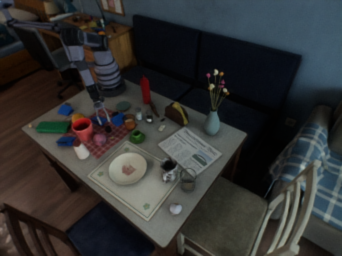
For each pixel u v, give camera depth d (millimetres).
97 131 1327
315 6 1343
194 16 1884
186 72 2129
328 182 1338
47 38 2682
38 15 3504
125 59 2514
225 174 1500
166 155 1178
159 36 2096
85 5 2698
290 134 1997
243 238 1133
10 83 3129
